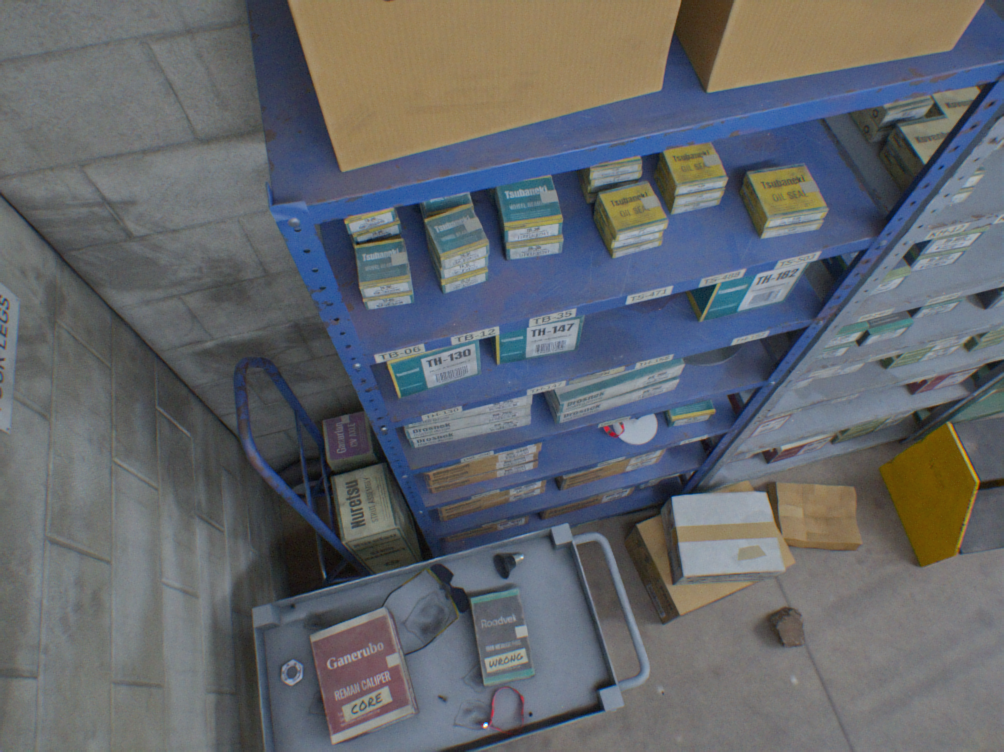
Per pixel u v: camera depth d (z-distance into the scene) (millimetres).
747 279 1244
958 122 956
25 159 1136
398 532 1936
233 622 1793
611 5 681
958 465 2168
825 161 1198
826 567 2430
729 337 1333
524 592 1653
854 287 1295
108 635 1191
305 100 798
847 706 2228
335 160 755
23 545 1021
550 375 1298
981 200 1180
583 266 1099
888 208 1173
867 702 2233
